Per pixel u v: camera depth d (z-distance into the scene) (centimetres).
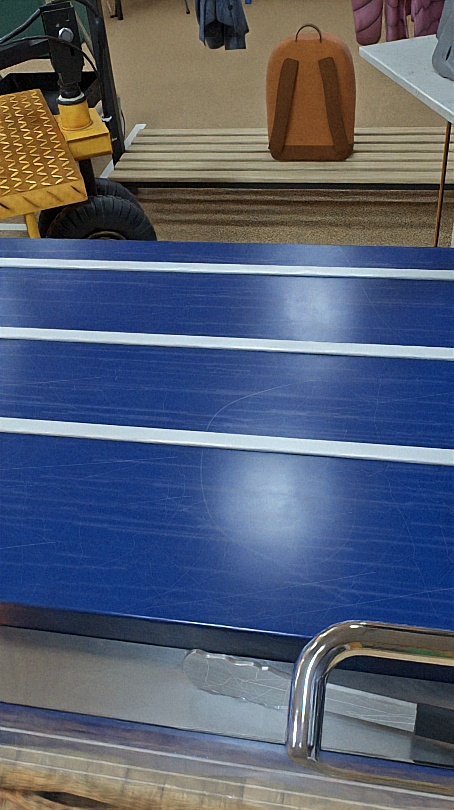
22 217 273.9
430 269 54.6
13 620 36.8
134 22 458.8
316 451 41.4
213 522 38.5
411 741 31.4
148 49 415.2
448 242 237.2
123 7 487.9
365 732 31.9
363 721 32.2
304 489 39.7
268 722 32.5
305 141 243.1
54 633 36.7
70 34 183.6
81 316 53.6
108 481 41.2
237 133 269.0
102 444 43.5
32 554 37.9
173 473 41.3
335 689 30.8
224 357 48.7
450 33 95.1
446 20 104.6
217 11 218.5
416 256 56.0
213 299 53.9
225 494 39.8
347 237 244.5
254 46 404.0
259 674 31.5
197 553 37.1
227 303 53.4
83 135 193.8
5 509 40.3
